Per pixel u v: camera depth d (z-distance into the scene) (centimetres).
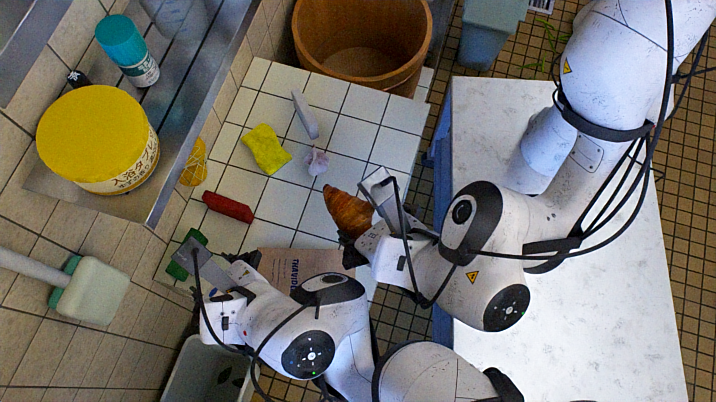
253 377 56.4
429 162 170.2
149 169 64.0
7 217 64.0
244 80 123.7
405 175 116.1
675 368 105.4
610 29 52.5
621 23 52.3
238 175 115.3
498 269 60.0
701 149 178.2
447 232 64.2
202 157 96.4
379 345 153.7
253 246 109.8
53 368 82.6
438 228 145.1
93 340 91.9
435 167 151.5
